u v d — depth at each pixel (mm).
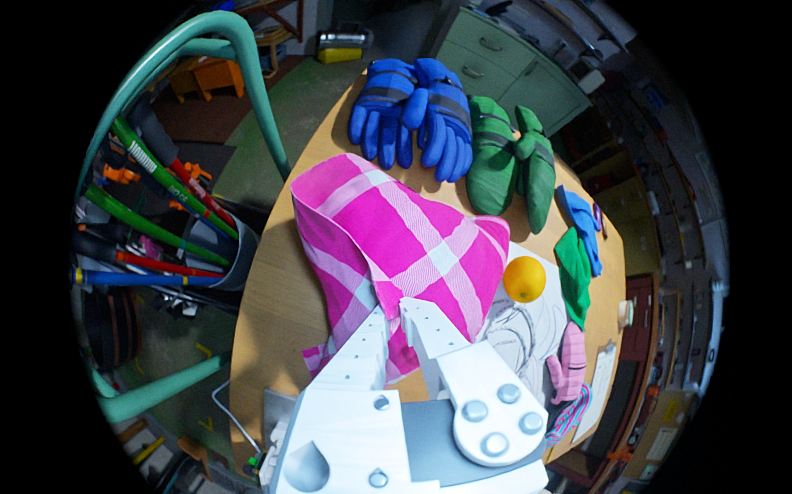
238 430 151
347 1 1099
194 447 427
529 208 253
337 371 62
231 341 754
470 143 272
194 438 487
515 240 299
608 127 1100
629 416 471
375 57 1313
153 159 72
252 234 398
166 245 680
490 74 878
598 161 1545
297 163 231
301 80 1080
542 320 292
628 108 878
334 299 144
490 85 965
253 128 936
